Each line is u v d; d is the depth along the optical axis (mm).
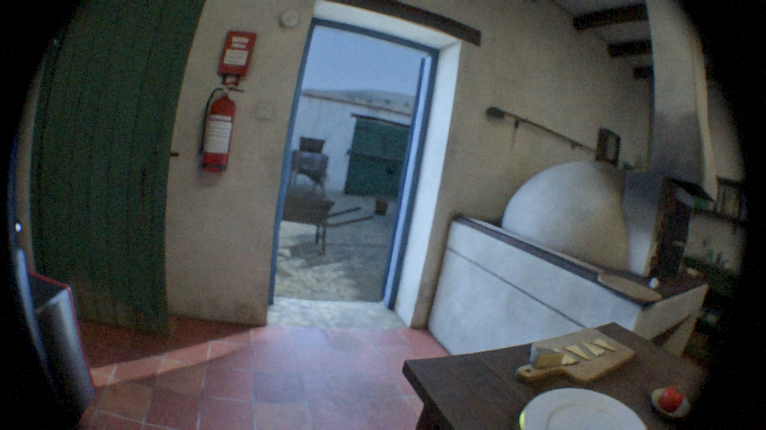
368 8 1803
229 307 1921
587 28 2244
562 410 447
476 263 1940
